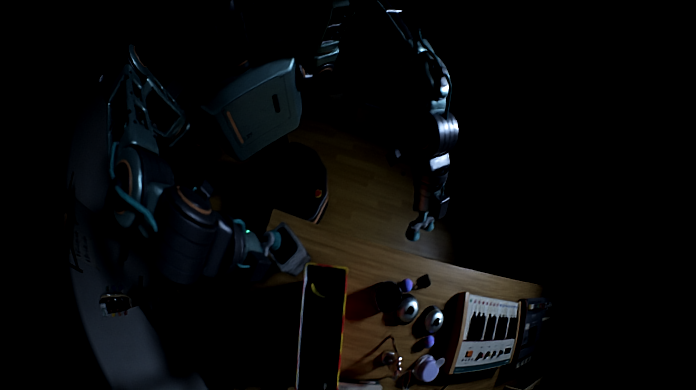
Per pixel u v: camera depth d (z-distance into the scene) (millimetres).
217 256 169
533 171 1064
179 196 116
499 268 1233
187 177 1410
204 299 1076
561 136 1179
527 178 1012
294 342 442
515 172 996
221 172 1435
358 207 1378
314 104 1712
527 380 281
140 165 89
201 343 681
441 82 211
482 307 432
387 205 1393
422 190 308
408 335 456
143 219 99
